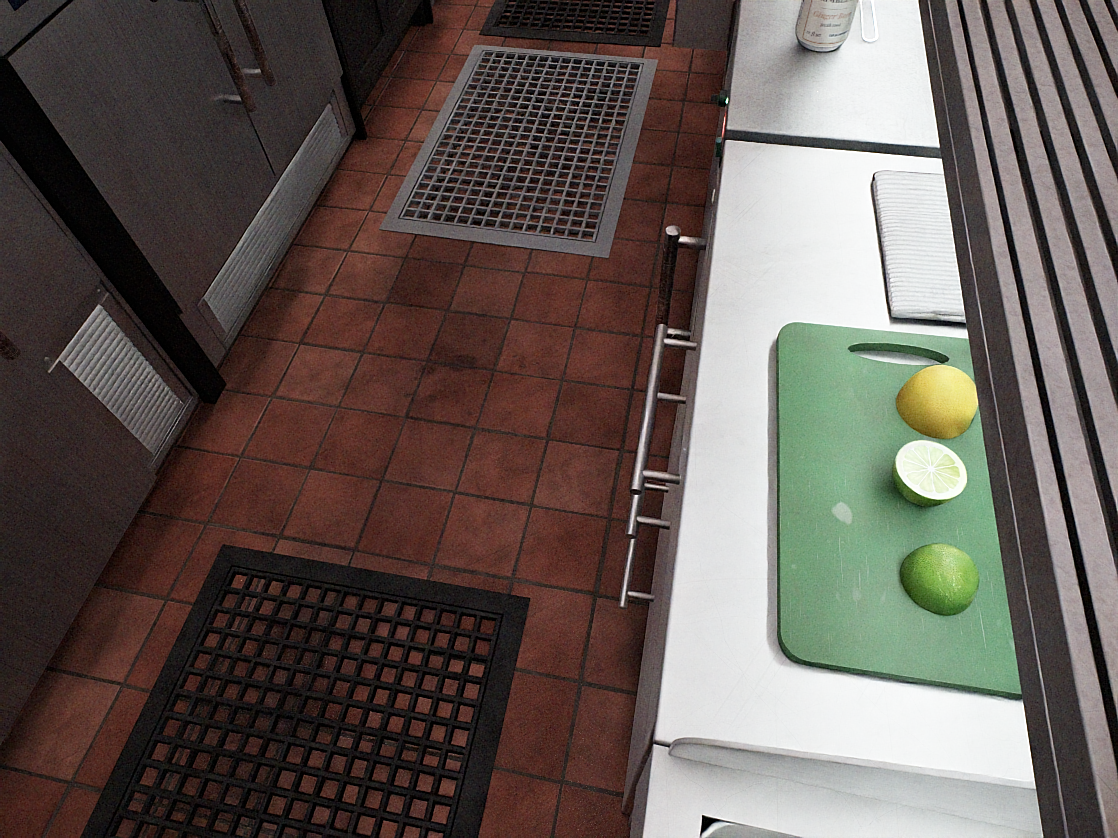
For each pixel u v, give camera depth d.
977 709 0.459
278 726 1.188
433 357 1.620
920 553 0.488
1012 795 0.354
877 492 0.536
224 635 1.268
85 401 1.233
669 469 1.126
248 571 1.334
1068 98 0.325
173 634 1.282
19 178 1.050
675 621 0.498
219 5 1.394
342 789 1.125
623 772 1.131
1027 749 0.445
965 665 0.464
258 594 1.308
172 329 1.397
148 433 1.396
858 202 0.734
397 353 1.630
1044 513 0.211
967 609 0.485
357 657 1.237
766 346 0.633
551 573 1.321
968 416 0.546
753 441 0.578
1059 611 0.196
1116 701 0.182
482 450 1.477
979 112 0.321
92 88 1.135
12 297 1.067
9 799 1.141
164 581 1.339
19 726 1.203
